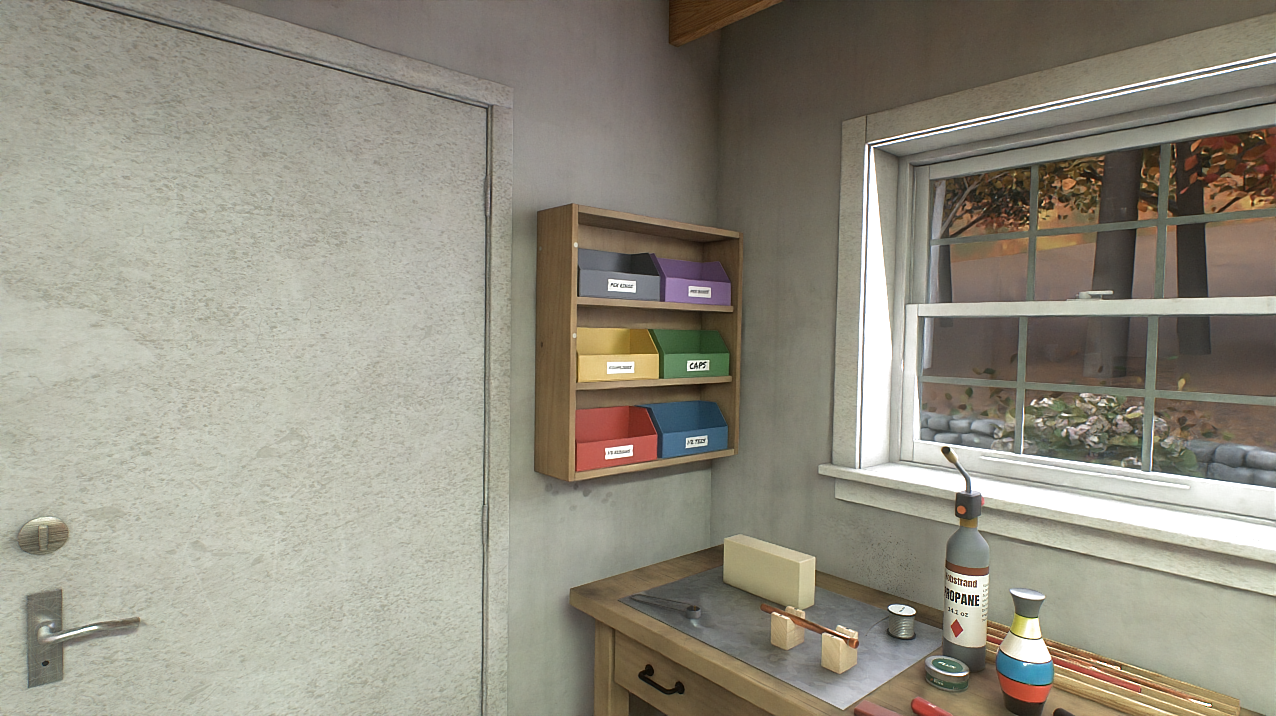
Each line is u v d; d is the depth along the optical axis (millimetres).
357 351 1374
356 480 1383
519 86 1596
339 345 1350
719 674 1273
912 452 1762
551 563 1712
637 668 1527
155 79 1136
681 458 1793
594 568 1805
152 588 1162
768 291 1924
